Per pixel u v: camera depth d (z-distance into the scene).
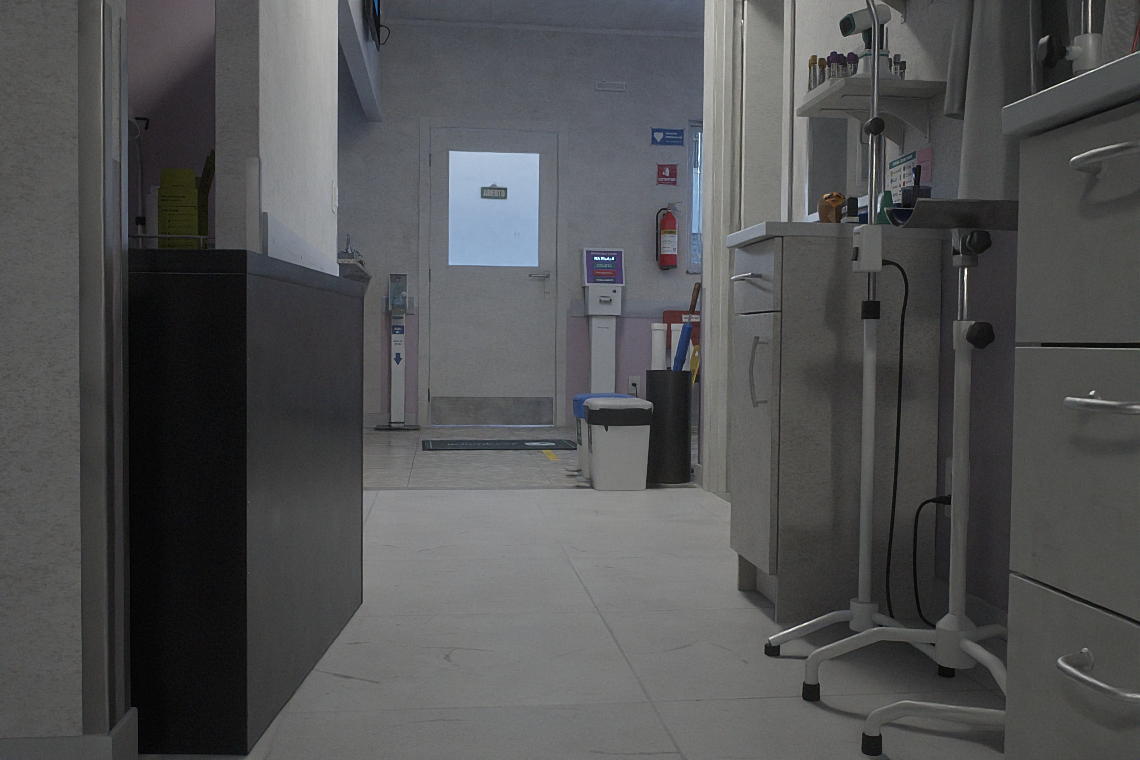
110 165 1.358
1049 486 1.056
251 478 1.542
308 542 1.897
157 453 1.513
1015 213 1.649
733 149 4.277
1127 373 0.936
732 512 2.583
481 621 2.287
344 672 1.926
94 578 1.352
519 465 5.174
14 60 1.318
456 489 4.315
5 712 1.346
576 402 4.731
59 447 1.342
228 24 2.449
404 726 1.660
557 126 7.476
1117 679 0.947
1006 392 2.053
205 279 1.505
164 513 1.516
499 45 7.418
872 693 1.841
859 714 1.734
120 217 1.407
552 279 7.525
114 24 1.374
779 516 2.290
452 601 2.460
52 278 1.333
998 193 1.931
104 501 1.350
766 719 1.707
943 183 2.317
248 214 2.469
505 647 2.095
